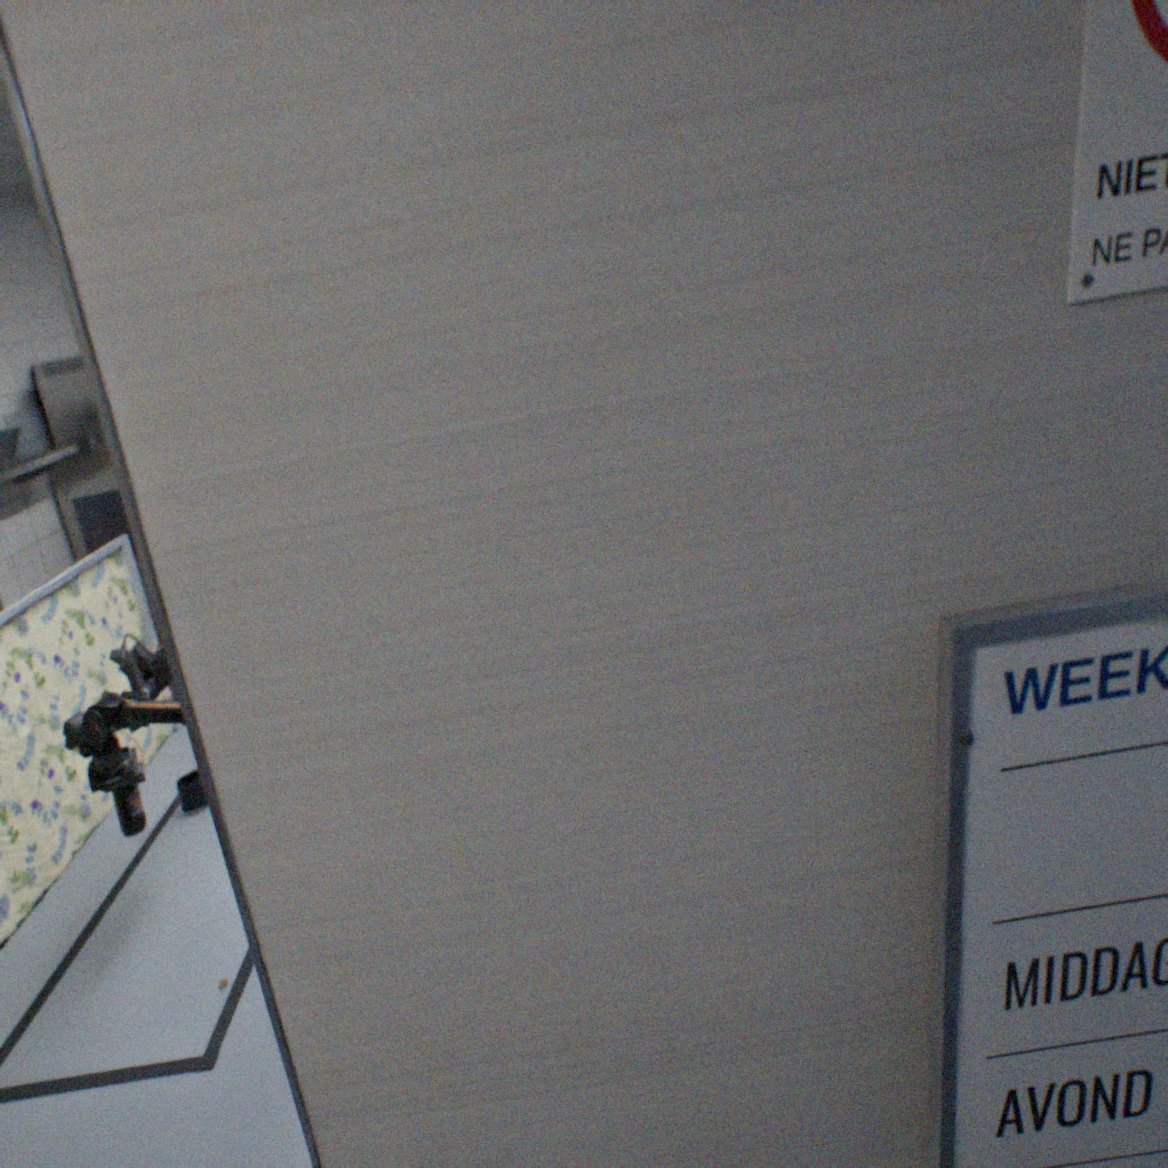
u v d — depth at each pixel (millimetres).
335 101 340
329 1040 486
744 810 449
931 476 397
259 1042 1592
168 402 373
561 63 339
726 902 467
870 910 473
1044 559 412
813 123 349
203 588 400
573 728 430
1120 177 358
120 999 1756
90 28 328
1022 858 451
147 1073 1568
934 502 401
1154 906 465
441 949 469
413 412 379
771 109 347
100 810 2437
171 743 2818
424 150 347
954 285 371
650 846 454
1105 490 403
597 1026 490
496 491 392
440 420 381
